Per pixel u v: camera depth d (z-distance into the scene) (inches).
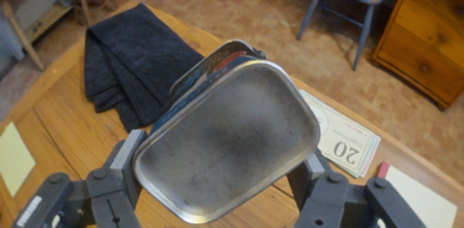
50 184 2.94
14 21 40.49
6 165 11.37
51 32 65.31
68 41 62.11
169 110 4.90
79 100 14.11
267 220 10.88
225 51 6.19
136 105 13.17
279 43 59.60
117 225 2.33
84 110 13.74
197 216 4.55
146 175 4.18
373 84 53.91
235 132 4.08
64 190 2.94
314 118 3.98
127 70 13.79
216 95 3.86
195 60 14.55
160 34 15.23
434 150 45.20
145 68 13.64
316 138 4.12
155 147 4.03
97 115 13.54
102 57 14.81
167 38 15.25
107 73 14.11
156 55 14.10
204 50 16.04
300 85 14.68
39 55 59.96
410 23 42.08
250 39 60.16
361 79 54.54
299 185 4.37
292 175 4.83
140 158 4.05
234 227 10.71
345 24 64.42
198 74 6.09
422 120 49.10
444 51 40.15
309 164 4.13
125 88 13.27
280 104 4.01
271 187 11.68
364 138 12.69
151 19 15.69
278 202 11.31
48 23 56.07
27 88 53.47
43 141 12.56
